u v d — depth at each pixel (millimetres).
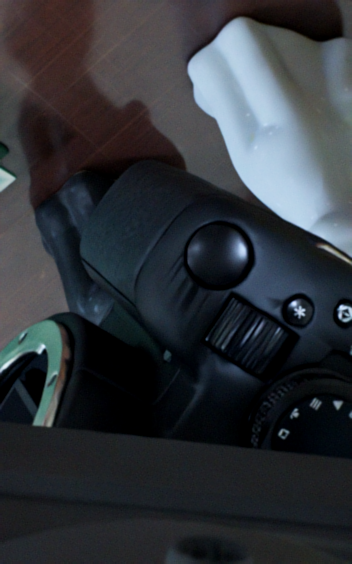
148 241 305
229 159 517
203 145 509
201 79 475
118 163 506
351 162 458
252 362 292
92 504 212
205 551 131
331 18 484
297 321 295
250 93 462
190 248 293
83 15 459
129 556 145
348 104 461
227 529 154
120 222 326
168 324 295
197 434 296
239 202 301
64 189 503
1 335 552
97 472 217
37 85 474
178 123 499
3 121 481
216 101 470
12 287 535
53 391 300
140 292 300
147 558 145
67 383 303
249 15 474
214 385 295
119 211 331
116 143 499
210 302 294
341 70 469
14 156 492
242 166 456
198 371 295
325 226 424
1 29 455
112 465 220
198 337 294
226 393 295
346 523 212
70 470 216
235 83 469
